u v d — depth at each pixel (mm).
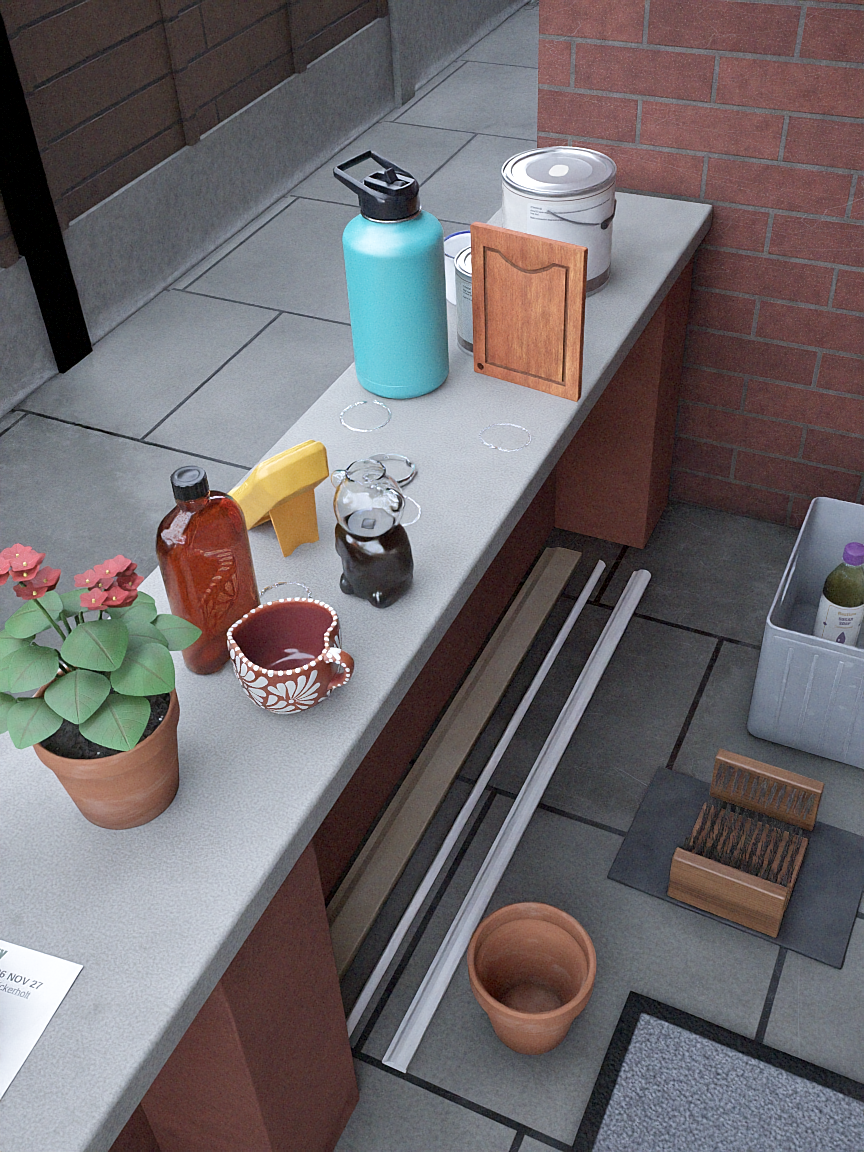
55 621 962
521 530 2080
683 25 1773
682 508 2293
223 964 963
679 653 2002
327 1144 1389
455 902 1660
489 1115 1438
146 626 961
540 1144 1410
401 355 1479
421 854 1723
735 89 1797
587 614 2084
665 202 1926
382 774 1754
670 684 1950
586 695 1923
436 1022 1529
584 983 1441
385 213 1386
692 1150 1387
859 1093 1428
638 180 1948
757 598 2094
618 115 1897
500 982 1530
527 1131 1422
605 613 2084
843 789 1775
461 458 1426
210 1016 1073
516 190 1623
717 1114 1416
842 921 1605
